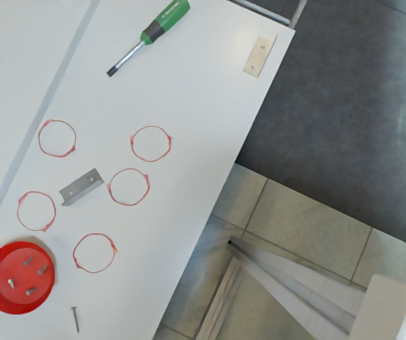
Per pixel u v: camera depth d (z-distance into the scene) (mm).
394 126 960
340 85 974
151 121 585
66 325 541
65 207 565
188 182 572
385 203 931
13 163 553
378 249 915
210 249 911
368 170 943
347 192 934
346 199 932
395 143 953
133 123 585
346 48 989
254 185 935
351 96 970
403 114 965
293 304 263
